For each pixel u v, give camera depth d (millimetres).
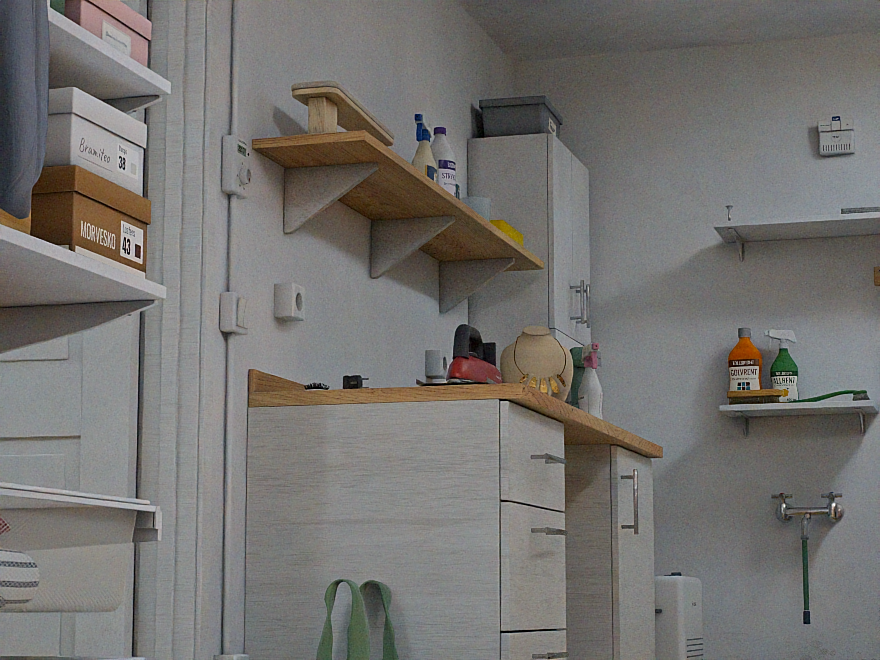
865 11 5746
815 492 5798
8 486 2179
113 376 3719
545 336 5093
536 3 5667
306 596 3850
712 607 5840
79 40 2406
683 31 5944
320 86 4058
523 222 5600
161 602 3658
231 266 3869
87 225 2434
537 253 5574
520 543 3832
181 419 3713
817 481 5801
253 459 3926
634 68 6159
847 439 5793
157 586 3666
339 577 3835
